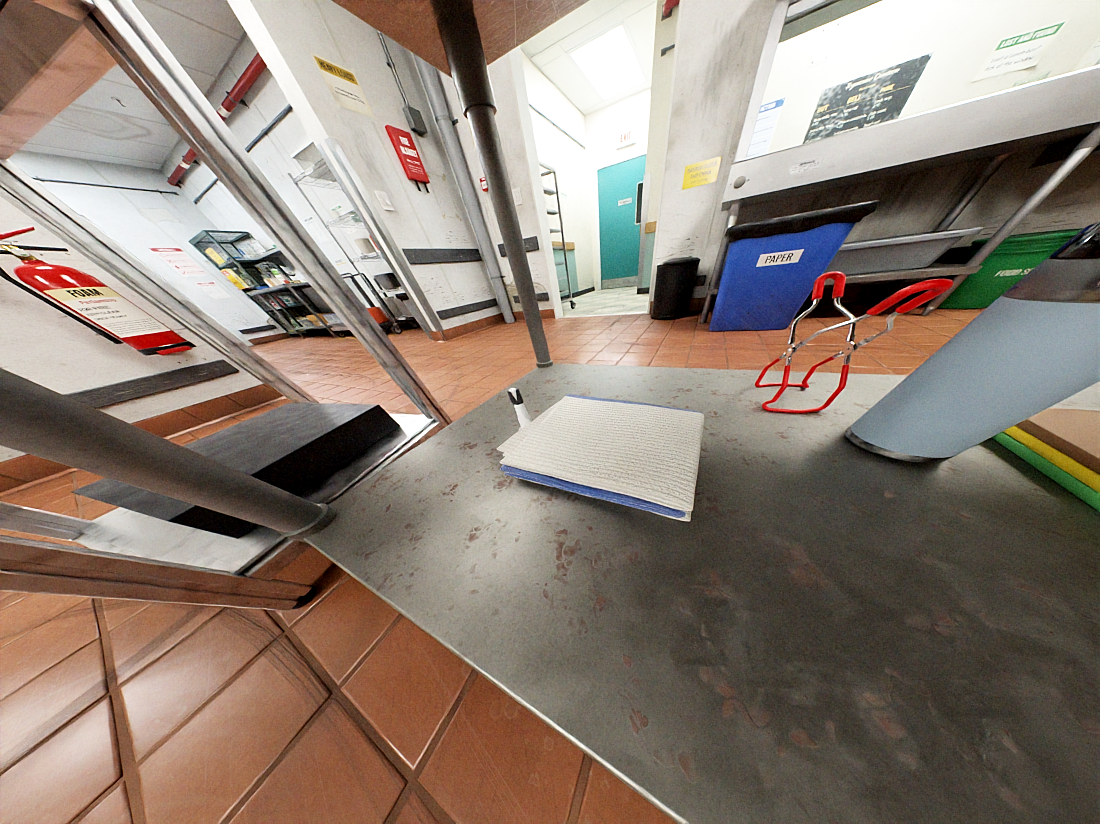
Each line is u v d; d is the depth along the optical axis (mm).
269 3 1112
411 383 589
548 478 274
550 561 220
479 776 251
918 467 256
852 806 110
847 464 271
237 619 413
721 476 278
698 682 147
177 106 276
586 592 196
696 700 142
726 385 460
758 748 126
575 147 3406
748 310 1350
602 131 3469
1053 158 1005
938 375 212
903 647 149
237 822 247
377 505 307
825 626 161
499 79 1535
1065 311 155
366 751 275
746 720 134
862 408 351
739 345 1239
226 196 3170
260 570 362
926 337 1037
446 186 1990
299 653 361
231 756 284
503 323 2855
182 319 577
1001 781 111
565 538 238
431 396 651
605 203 4045
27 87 294
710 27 1162
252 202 339
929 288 208
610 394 489
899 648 149
